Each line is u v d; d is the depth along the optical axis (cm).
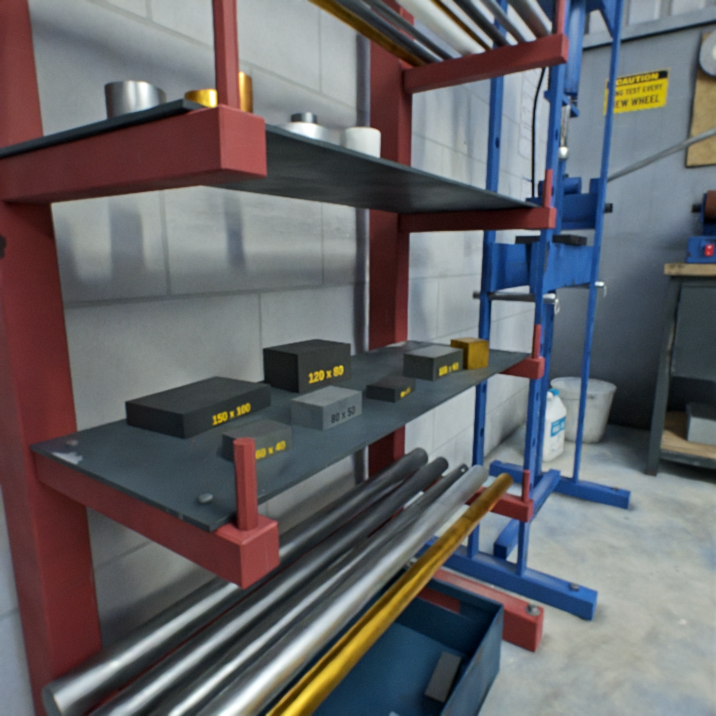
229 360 93.4
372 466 129.0
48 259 54.3
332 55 107.5
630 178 241.8
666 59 226.5
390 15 84.1
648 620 122.0
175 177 34.7
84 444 54.5
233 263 91.6
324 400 60.6
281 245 101.3
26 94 50.9
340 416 61.3
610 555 148.5
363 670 106.7
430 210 104.5
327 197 81.6
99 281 71.7
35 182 45.5
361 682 103.7
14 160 47.0
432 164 150.1
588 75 244.7
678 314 186.1
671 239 236.5
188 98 58.9
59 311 55.9
